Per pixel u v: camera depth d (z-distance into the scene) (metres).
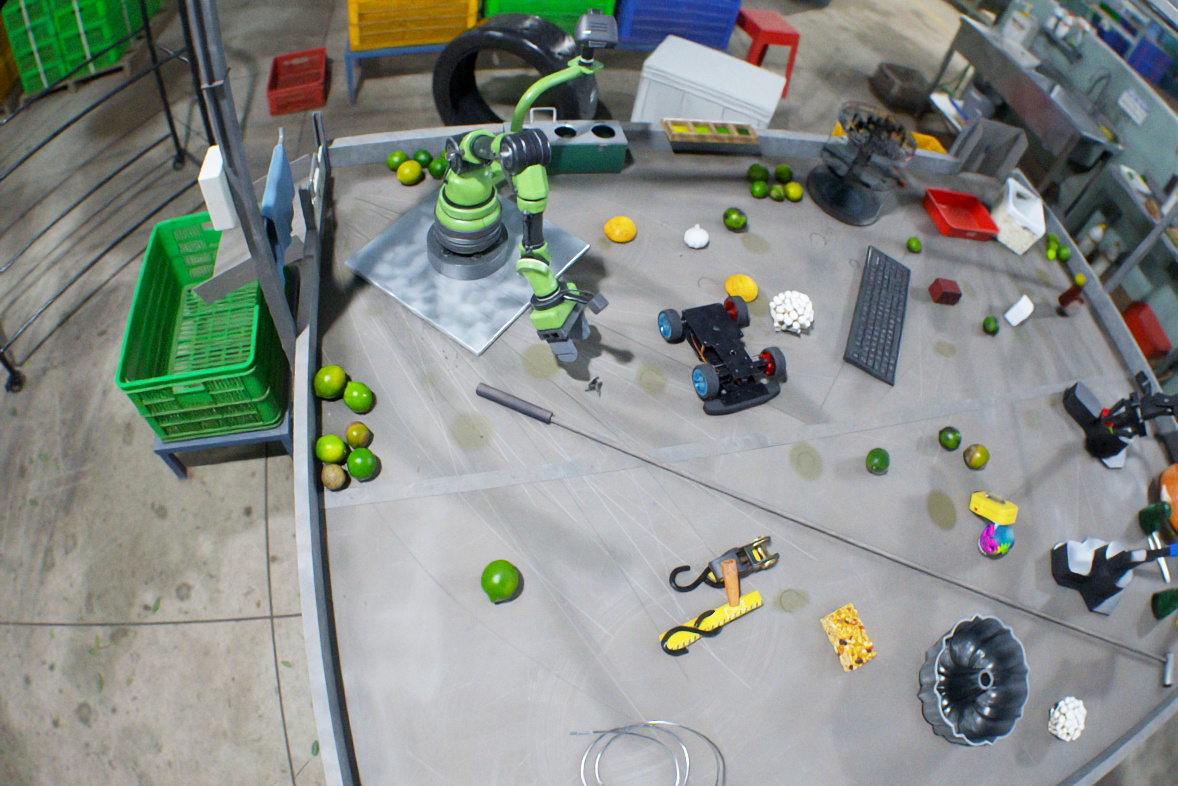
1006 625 1.128
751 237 1.571
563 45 2.133
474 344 1.243
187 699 1.360
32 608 1.325
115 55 2.575
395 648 0.941
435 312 1.267
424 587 1.003
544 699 0.943
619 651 1.004
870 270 1.570
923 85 3.829
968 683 0.976
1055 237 1.895
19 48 2.108
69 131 2.434
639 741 0.930
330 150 1.419
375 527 1.039
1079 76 2.719
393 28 2.445
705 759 0.927
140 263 2.059
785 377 1.354
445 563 1.031
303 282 1.187
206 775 1.264
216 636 1.477
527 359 1.265
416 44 2.555
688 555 1.112
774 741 0.957
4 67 2.282
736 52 3.615
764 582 1.107
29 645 1.263
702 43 2.906
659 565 1.094
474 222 1.222
